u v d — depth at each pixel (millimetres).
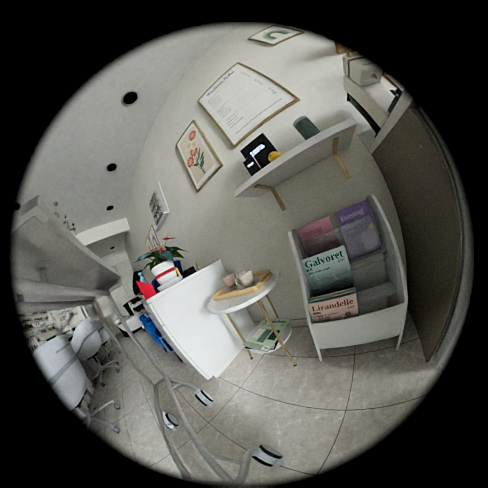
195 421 350
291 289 858
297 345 735
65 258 129
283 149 583
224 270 1080
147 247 2213
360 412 134
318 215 622
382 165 294
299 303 855
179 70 456
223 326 900
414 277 287
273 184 640
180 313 723
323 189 559
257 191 650
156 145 1181
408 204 231
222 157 798
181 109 792
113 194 1863
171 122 921
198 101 658
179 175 1098
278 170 481
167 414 337
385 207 391
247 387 559
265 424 285
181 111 802
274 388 490
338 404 233
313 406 290
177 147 971
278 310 978
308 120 344
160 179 1311
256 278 709
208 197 989
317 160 492
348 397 235
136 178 1798
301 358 615
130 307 2595
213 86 536
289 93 378
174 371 878
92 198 1462
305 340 740
